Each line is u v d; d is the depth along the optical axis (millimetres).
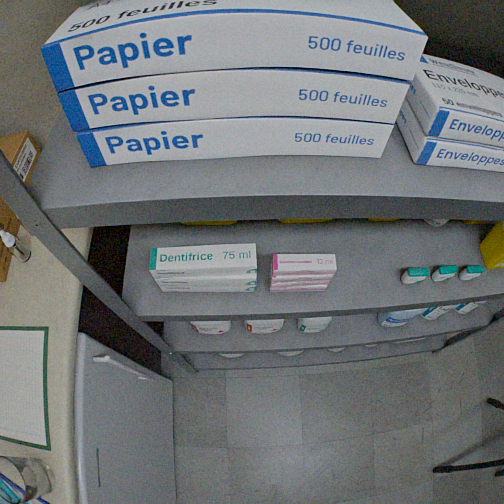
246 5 192
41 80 541
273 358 1284
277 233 701
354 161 324
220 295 641
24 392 460
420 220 720
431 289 645
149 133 287
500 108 267
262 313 626
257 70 232
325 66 228
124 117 268
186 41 204
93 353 603
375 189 309
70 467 418
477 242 697
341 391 1313
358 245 690
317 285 623
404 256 679
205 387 1323
